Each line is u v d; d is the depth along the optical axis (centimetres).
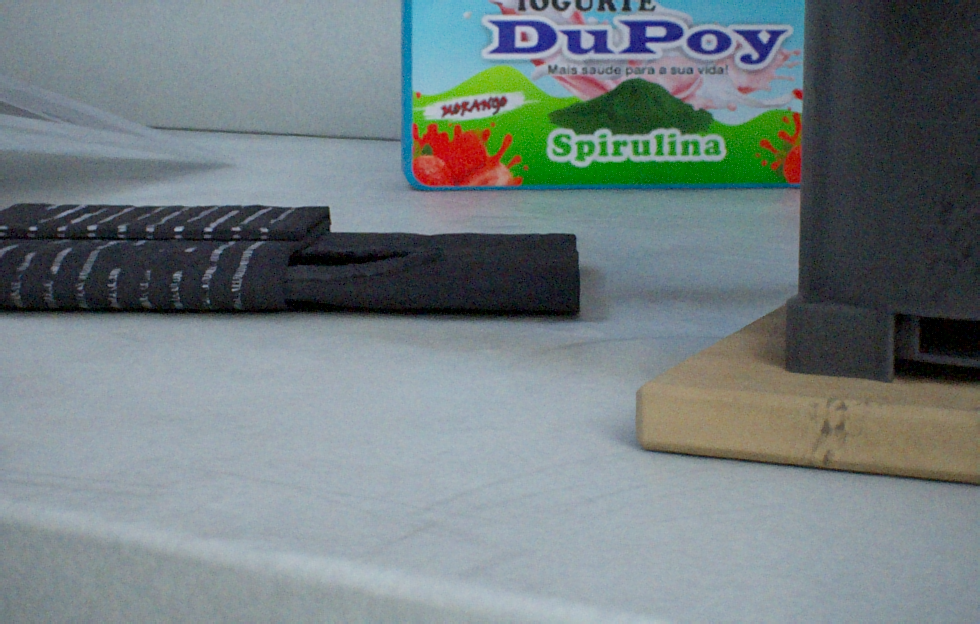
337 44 82.5
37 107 65.1
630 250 48.1
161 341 35.6
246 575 22.6
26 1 91.3
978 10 25.9
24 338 35.9
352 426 28.8
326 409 29.9
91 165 70.2
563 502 24.6
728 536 23.1
